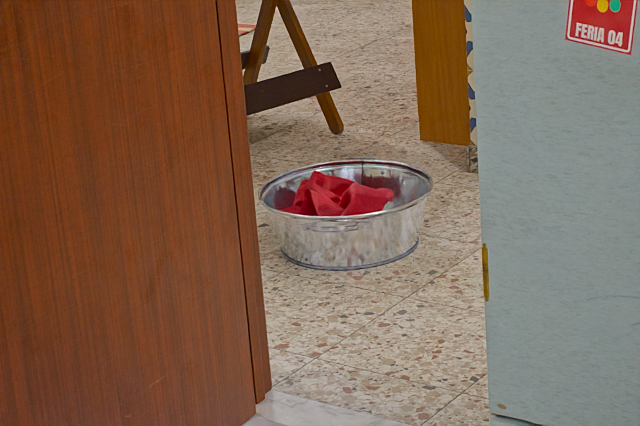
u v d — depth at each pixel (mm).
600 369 1616
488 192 1627
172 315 2561
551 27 1522
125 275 2436
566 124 1547
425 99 4275
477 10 1565
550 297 1624
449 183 3966
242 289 2742
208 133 2598
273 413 2840
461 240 3585
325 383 2940
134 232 2445
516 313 1655
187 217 2569
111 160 2374
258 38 4560
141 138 2436
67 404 2342
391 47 5349
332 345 3098
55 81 2240
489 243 1647
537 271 1623
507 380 1691
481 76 1587
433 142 4301
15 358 2226
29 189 2215
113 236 2398
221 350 2703
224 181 2656
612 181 1537
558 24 1517
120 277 2425
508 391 1695
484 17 1563
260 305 2866
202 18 2548
